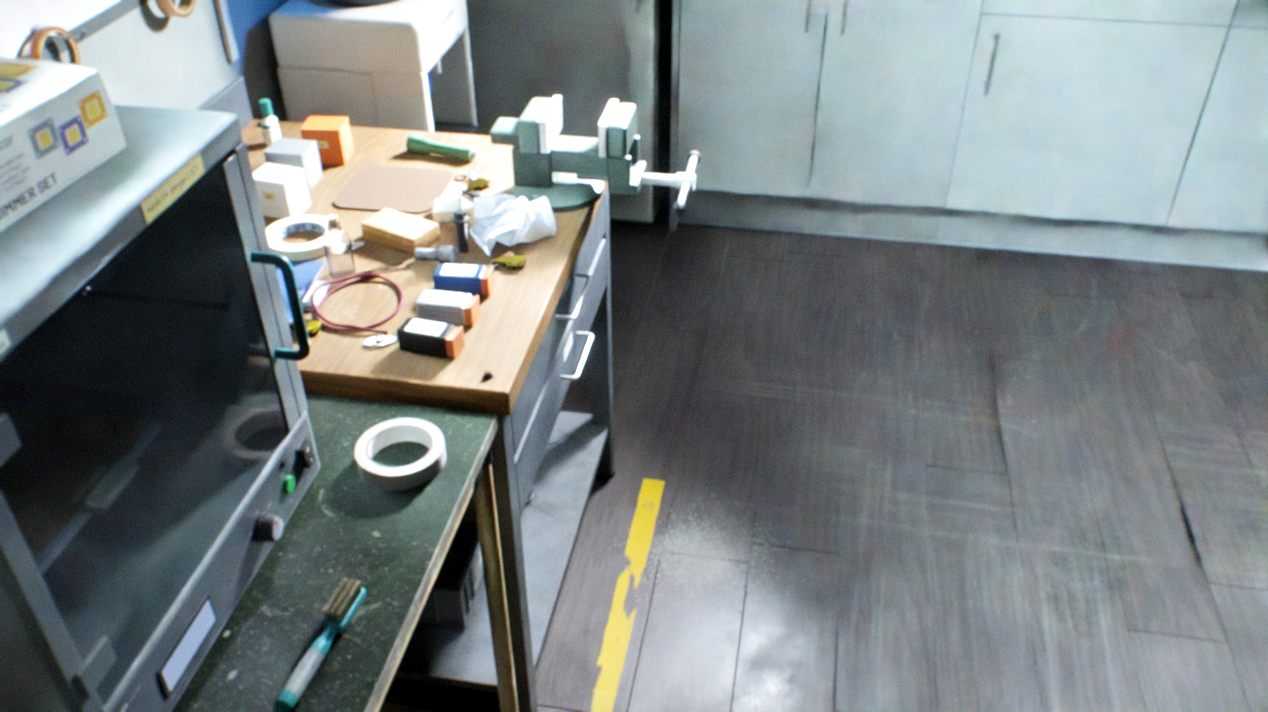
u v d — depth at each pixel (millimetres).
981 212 3218
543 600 1966
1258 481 2442
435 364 1468
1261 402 2671
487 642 1890
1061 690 1992
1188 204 3026
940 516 2357
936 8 2837
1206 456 2511
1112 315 2983
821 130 3088
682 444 2554
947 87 2953
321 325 1537
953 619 2127
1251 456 2510
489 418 1406
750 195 3318
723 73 3040
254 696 1062
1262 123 2863
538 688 2002
